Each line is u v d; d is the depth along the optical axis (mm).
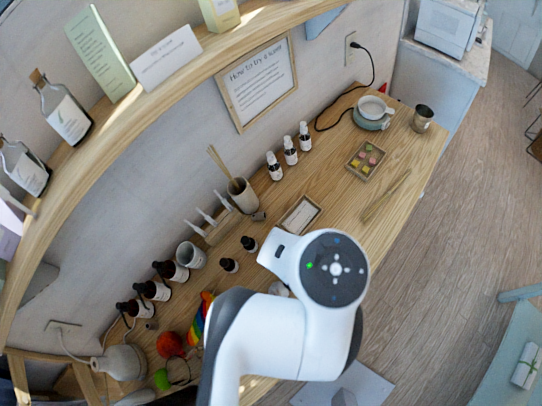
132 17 213
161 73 200
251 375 378
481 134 1599
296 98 639
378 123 672
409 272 1151
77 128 163
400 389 786
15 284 86
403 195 570
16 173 103
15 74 97
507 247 1056
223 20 241
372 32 755
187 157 448
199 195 538
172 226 510
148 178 389
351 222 553
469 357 769
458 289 1022
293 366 166
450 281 1062
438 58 895
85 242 307
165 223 485
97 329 398
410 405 711
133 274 461
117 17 194
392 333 982
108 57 169
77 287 310
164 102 197
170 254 552
